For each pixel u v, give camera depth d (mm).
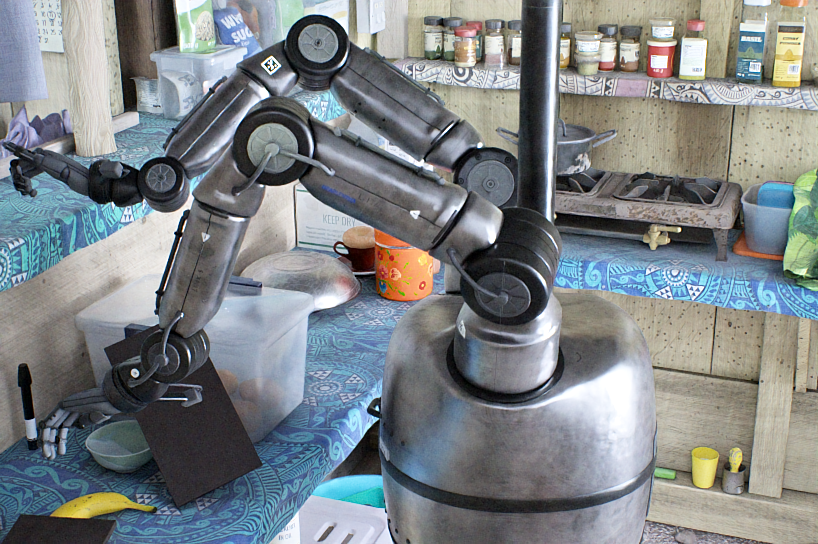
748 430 3234
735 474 3211
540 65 1564
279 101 1437
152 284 2371
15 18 2292
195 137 1748
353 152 1428
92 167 1730
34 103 3752
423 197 1439
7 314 1974
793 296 2678
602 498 1620
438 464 1616
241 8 2961
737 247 2908
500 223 1467
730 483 3224
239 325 2491
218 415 1880
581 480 1602
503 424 1556
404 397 1641
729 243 2942
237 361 2326
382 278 2600
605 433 1598
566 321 1692
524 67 1577
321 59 1771
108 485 1896
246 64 1773
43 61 3689
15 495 1872
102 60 2330
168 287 1489
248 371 2285
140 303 2339
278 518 1882
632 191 2901
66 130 2462
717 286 2735
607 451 1606
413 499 1664
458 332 1544
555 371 1586
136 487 1891
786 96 2826
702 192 2922
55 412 1578
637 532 1713
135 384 1507
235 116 1759
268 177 1420
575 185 2955
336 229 2891
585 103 3125
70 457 1982
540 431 1568
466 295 1477
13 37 2306
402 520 1703
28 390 1971
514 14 3116
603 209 2883
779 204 2918
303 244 2941
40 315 2055
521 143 1614
